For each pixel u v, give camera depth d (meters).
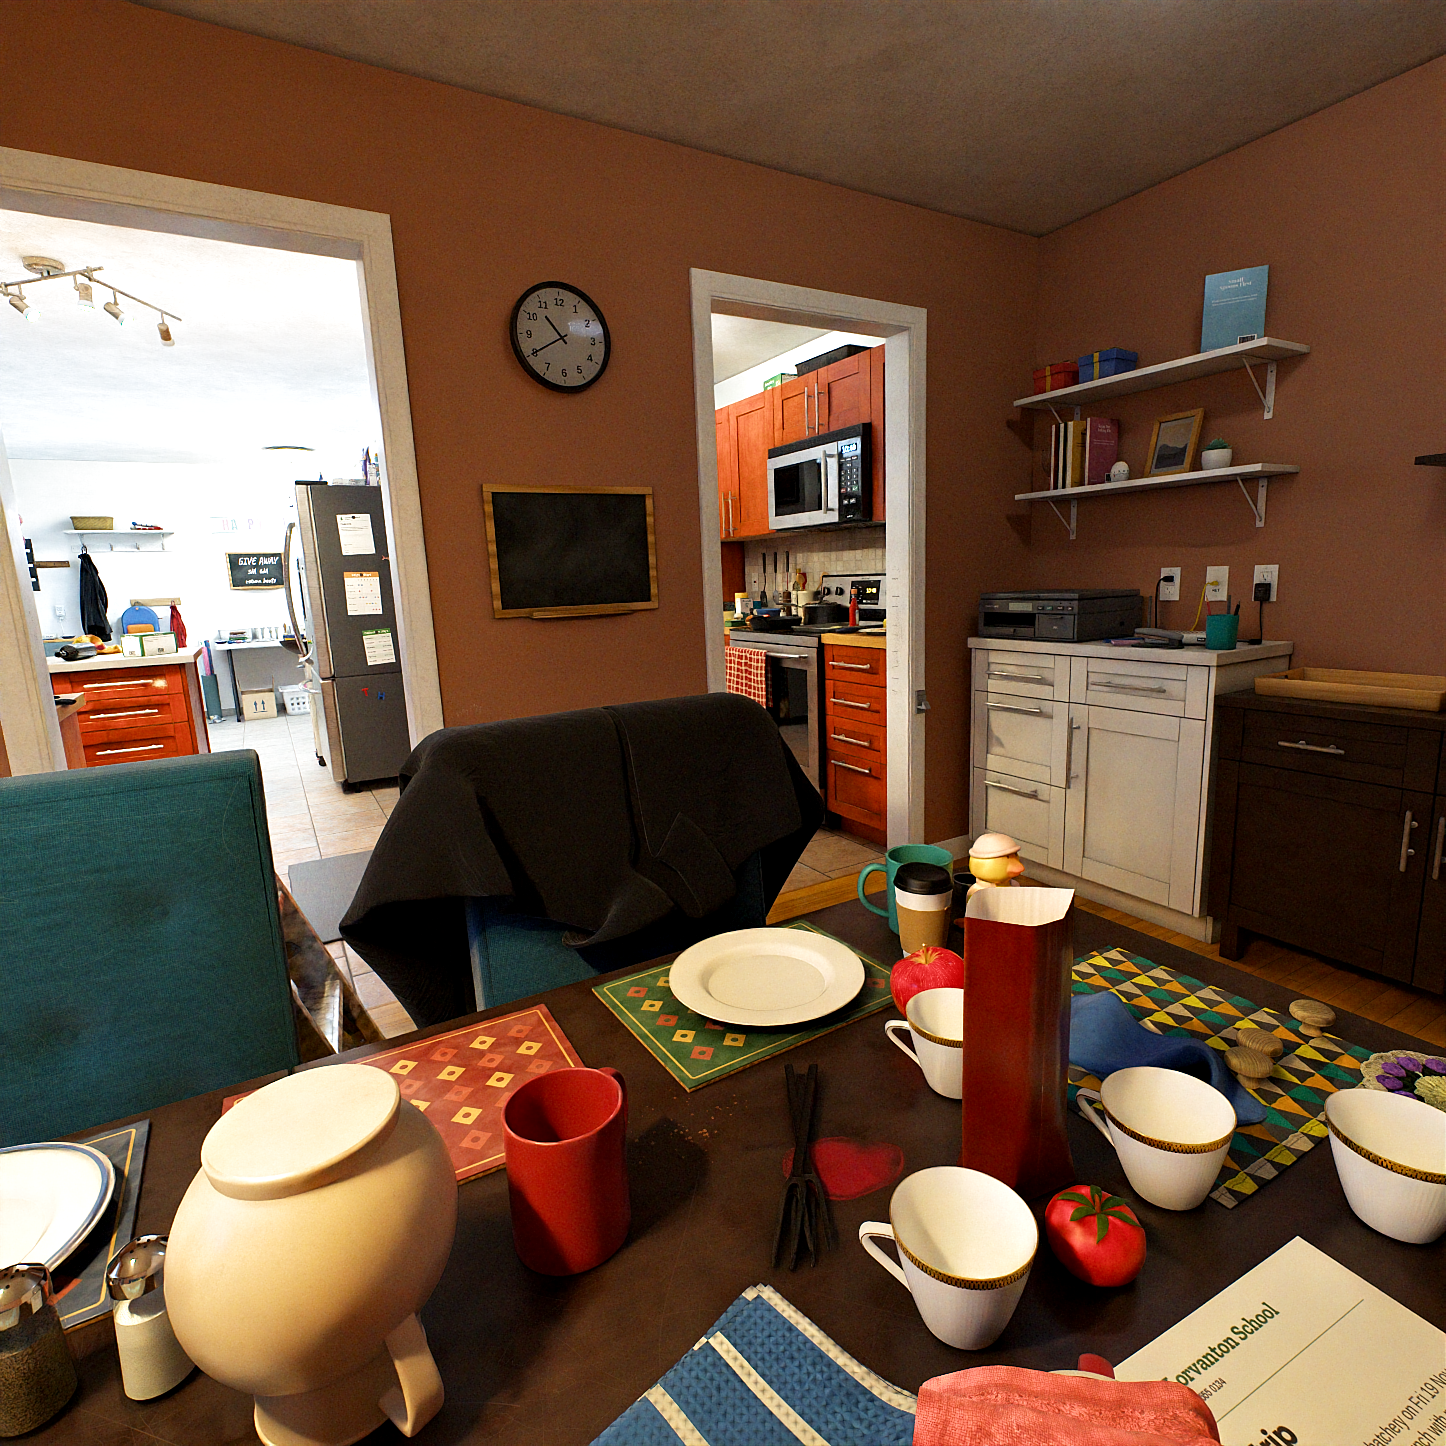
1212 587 2.676
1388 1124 0.561
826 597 4.368
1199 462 2.668
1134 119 2.269
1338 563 2.363
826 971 0.870
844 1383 0.436
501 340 2.135
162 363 4.263
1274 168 2.378
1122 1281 0.482
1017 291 3.056
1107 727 2.610
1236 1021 0.770
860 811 3.456
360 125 1.908
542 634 2.299
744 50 1.902
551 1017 0.818
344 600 4.545
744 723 1.177
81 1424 0.438
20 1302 0.424
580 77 1.980
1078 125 2.289
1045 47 1.936
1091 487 2.778
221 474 7.675
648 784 1.095
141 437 6.210
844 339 4.103
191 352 4.091
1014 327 3.073
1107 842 2.671
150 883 0.921
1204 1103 0.575
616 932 1.002
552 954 1.039
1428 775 1.888
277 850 3.758
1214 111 2.245
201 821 0.947
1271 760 2.182
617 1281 0.514
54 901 0.877
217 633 7.832
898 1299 0.493
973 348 2.982
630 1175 0.604
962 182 2.602
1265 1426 0.413
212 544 7.714
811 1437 0.411
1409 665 2.247
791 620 3.955
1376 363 2.226
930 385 2.902
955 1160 0.606
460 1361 0.465
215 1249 0.379
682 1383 0.439
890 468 2.982
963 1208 0.506
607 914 1.041
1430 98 2.061
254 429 6.078
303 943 1.841
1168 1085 0.594
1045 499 3.079
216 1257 0.378
